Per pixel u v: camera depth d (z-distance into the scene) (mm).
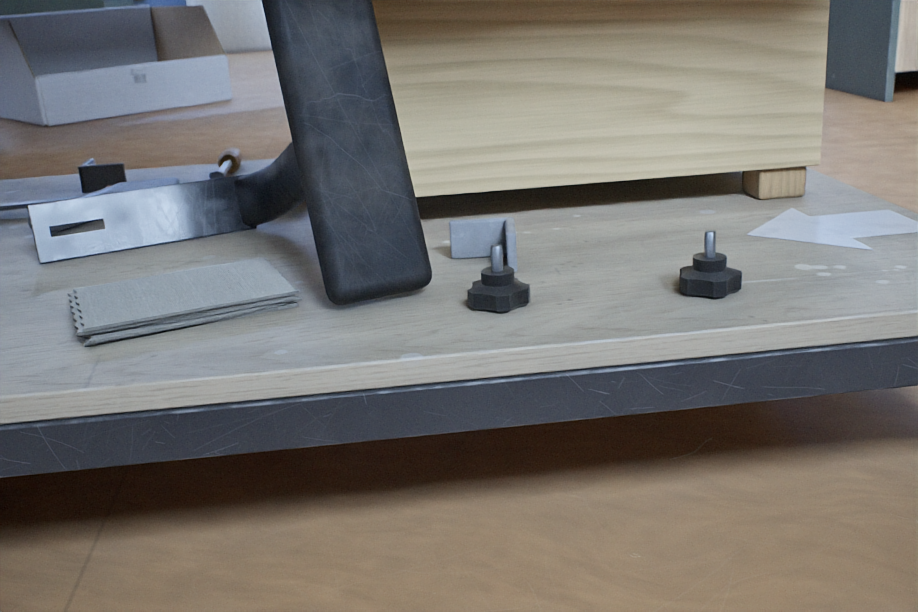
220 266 735
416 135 825
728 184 955
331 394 578
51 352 620
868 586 590
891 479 705
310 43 657
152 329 636
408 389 580
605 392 593
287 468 775
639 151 850
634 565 624
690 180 982
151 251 841
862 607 571
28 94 2848
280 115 2763
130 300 671
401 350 588
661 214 860
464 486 732
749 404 836
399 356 579
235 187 886
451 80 814
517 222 862
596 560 632
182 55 3367
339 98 661
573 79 824
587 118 836
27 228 951
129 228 848
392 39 799
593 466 749
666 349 592
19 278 785
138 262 810
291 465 779
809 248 738
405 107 817
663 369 593
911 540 632
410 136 825
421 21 797
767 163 866
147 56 3475
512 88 821
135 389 564
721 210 861
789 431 785
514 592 605
